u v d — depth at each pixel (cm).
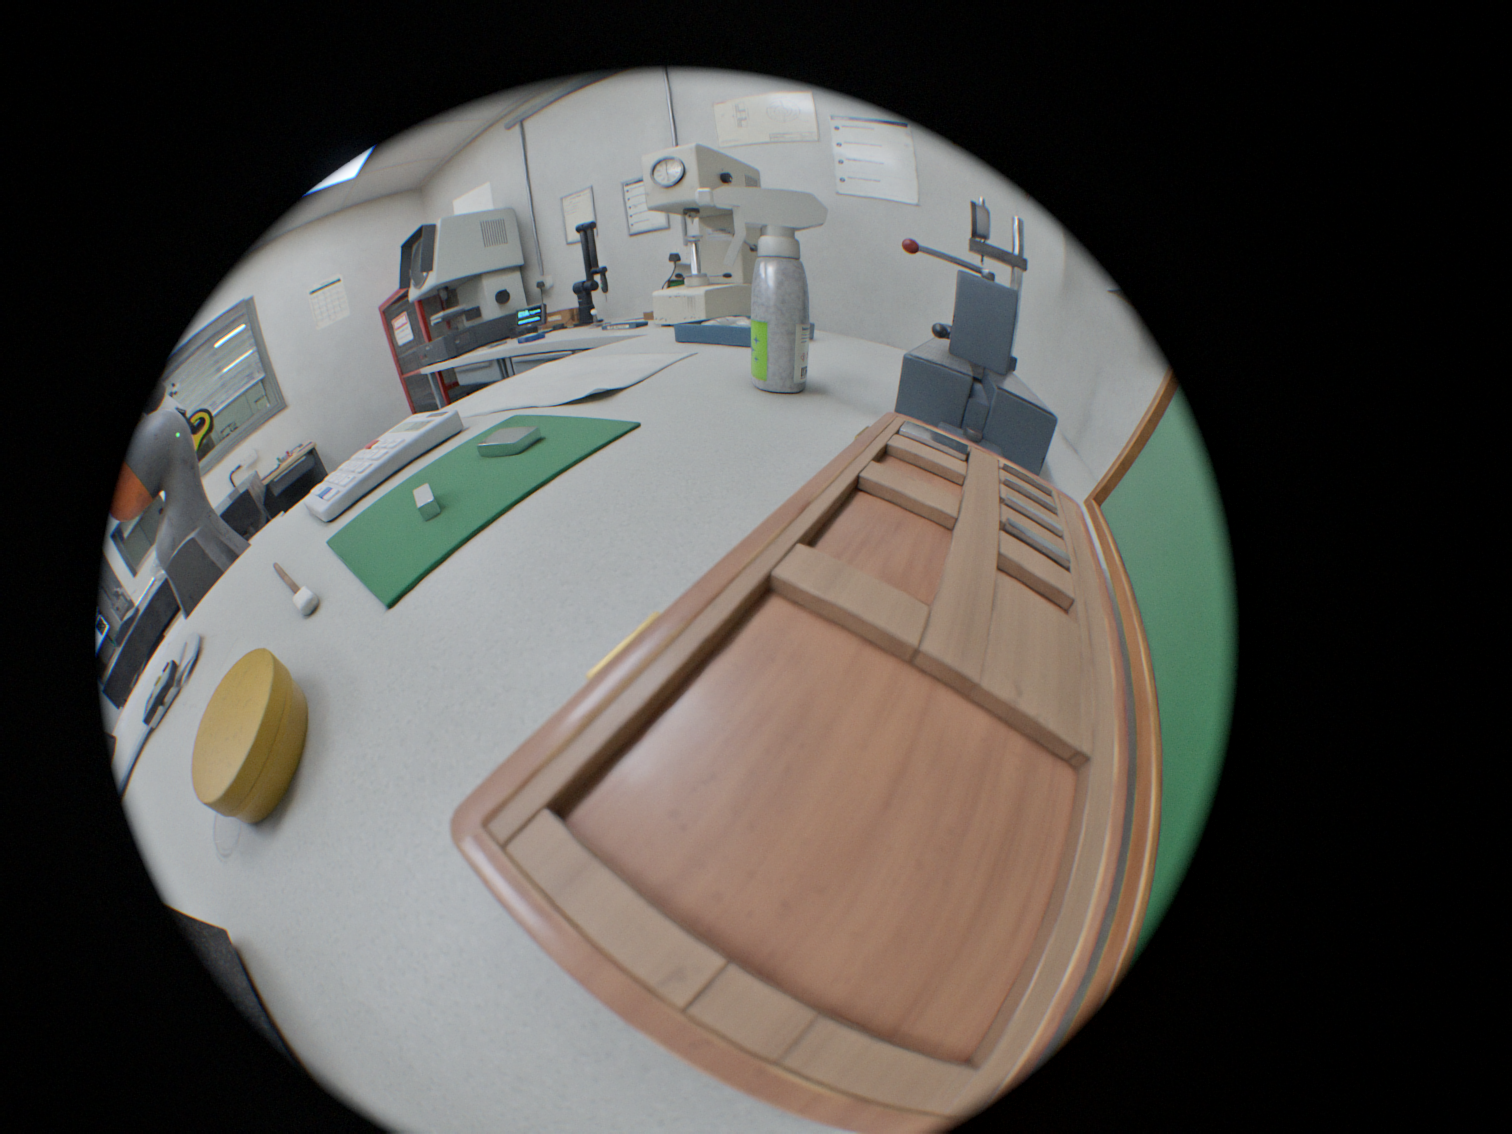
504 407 29.7
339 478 22.4
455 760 9.2
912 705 7.2
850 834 5.7
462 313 144.6
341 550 17.0
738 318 50.2
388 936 5.9
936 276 67.2
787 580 8.9
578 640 11.5
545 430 23.2
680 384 28.8
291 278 85.3
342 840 7.5
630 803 6.5
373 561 15.5
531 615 12.4
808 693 7.6
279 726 8.3
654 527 14.8
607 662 7.9
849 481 11.8
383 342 185.6
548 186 98.1
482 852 5.4
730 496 16.0
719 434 20.6
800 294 19.6
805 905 5.1
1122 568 7.4
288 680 9.6
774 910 5.1
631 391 28.4
